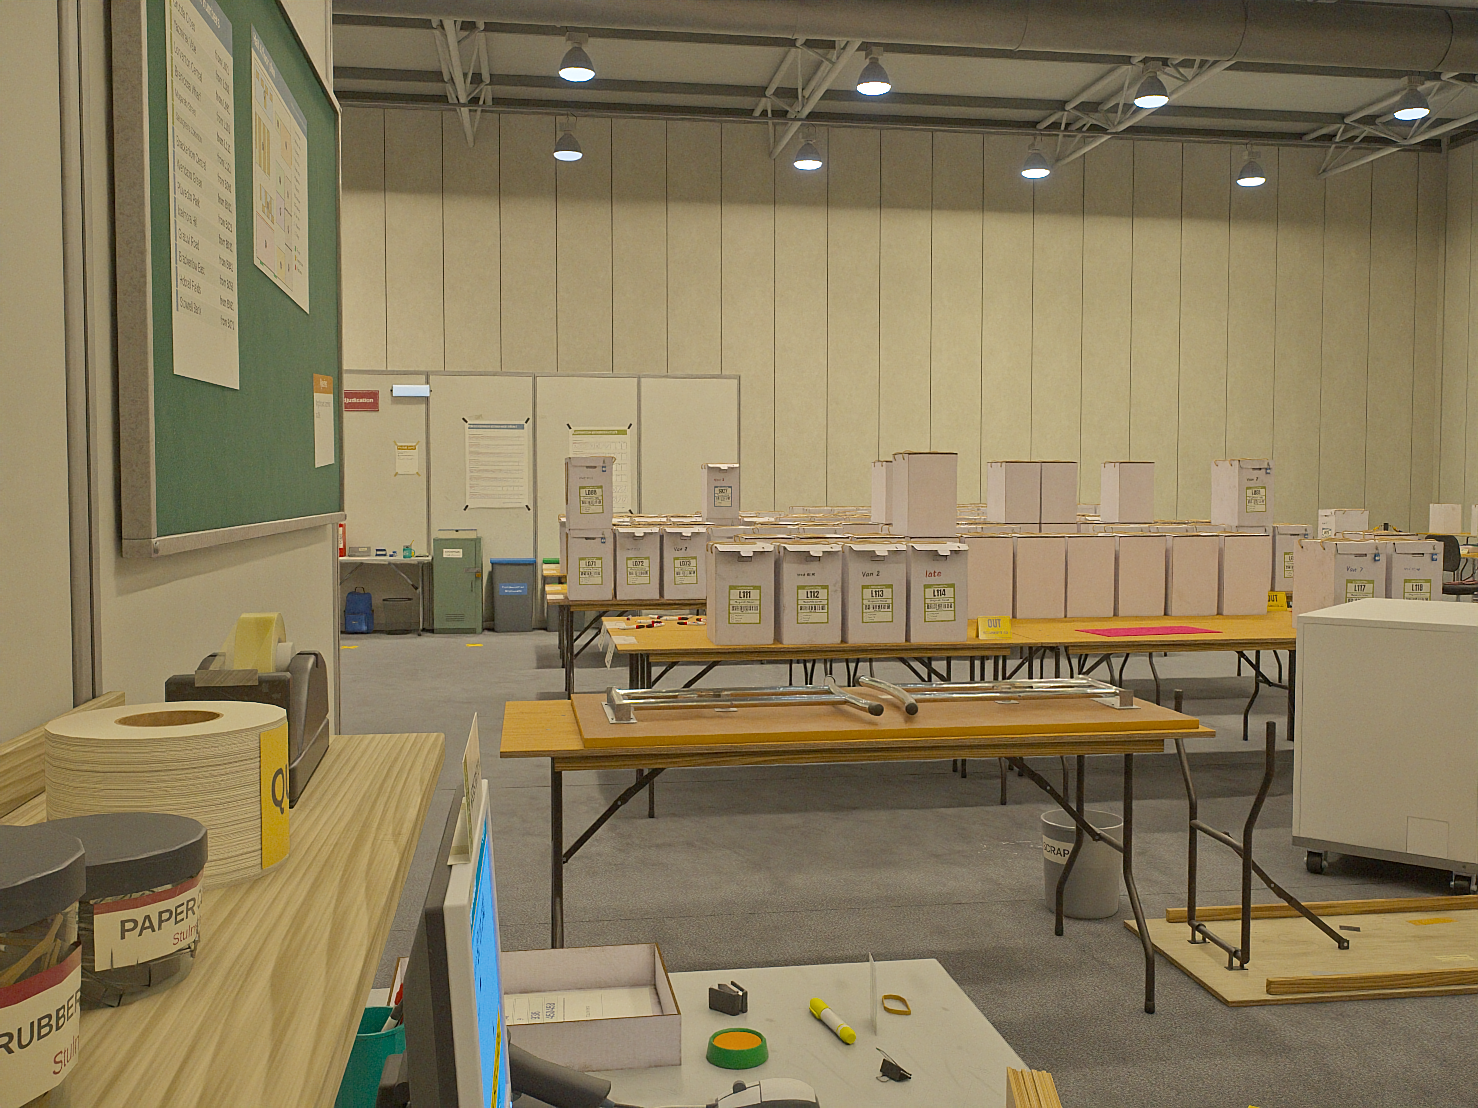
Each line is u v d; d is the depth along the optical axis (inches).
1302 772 192.71
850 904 179.12
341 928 18.68
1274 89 1031.74
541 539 525.64
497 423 520.68
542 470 524.46
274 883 20.79
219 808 20.46
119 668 34.04
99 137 32.73
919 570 230.94
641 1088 60.14
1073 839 172.60
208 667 28.09
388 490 515.94
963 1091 59.87
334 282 66.82
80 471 30.71
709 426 533.62
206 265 40.33
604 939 165.21
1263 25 711.19
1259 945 161.17
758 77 1002.66
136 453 33.58
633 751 130.31
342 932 18.51
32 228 28.28
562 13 663.06
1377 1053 132.22
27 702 27.83
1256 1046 133.85
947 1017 68.20
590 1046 61.77
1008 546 271.92
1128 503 374.10
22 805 25.83
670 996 65.29
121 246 33.30
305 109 58.50
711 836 213.76
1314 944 161.54
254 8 47.75
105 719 21.54
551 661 426.11
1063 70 985.06
